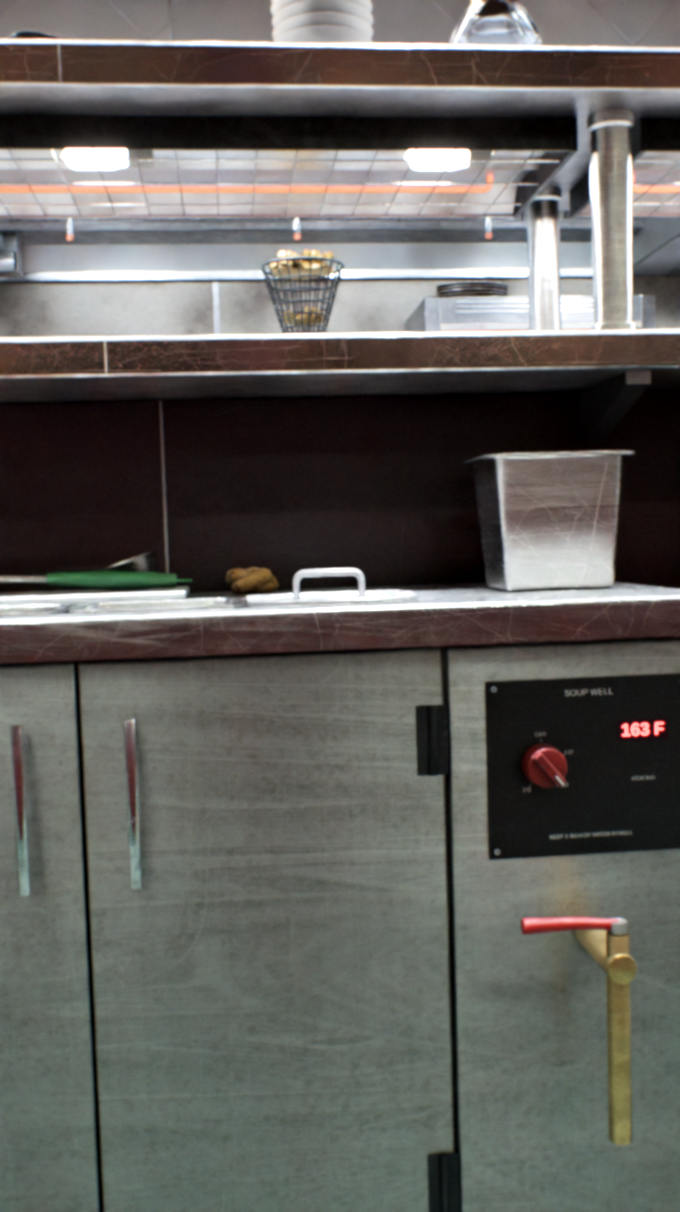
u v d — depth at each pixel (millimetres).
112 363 1318
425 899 1175
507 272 5012
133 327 4896
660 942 1204
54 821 1131
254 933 1159
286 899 1160
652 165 1644
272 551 1570
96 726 1130
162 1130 1162
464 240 4898
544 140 1477
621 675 1181
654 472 1618
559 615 1145
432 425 1582
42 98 1361
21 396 1472
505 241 4937
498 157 1610
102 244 4783
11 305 4839
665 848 1195
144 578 1381
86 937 1143
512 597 1208
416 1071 1185
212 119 1433
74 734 1128
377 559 1586
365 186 1730
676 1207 1224
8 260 4512
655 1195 1221
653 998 1207
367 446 1575
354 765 1159
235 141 1438
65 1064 1148
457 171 1673
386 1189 1190
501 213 1782
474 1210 1201
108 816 1137
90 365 1315
